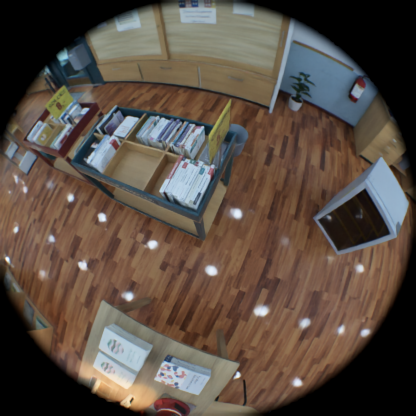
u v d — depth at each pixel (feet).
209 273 5.236
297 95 6.165
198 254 5.423
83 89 8.936
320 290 4.805
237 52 5.145
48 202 6.283
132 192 3.295
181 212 3.090
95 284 5.207
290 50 5.092
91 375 2.208
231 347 4.465
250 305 4.868
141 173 3.567
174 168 3.012
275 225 5.570
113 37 5.215
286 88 7.170
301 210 5.671
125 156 3.730
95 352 2.429
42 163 7.064
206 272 5.249
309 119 6.958
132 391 2.139
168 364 2.188
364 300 4.420
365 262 4.886
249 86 6.292
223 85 6.767
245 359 4.287
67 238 5.740
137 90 8.060
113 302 5.019
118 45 5.740
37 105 9.599
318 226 5.466
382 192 2.801
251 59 5.228
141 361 2.148
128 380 2.094
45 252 5.588
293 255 5.243
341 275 4.871
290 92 7.270
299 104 6.649
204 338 4.609
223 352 2.970
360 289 4.594
